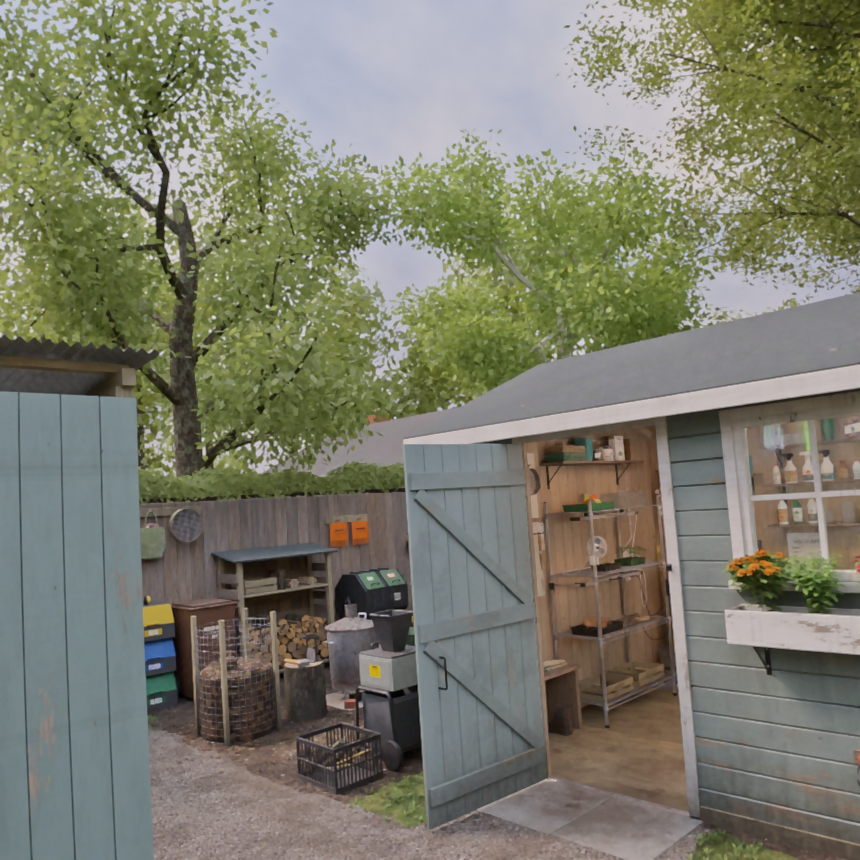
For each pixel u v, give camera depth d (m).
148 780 2.264
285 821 3.877
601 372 4.665
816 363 3.095
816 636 3.006
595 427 4.016
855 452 5.452
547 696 5.325
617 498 6.260
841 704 3.101
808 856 3.111
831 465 5.464
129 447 2.346
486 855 3.351
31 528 2.118
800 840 3.196
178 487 8.820
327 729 4.678
